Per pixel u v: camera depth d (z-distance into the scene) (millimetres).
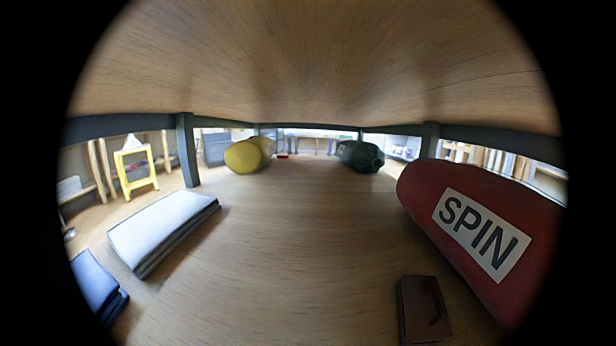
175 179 1150
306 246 306
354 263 257
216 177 741
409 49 110
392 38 101
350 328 129
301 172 917
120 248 100
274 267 240
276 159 1334
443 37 61
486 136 241
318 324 138
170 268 164
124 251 102
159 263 158
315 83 312
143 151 1101
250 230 342
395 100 351
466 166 209
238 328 114
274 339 110
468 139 328
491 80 67
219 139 1726
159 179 1105
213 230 314
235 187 616
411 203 329
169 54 85
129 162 867
